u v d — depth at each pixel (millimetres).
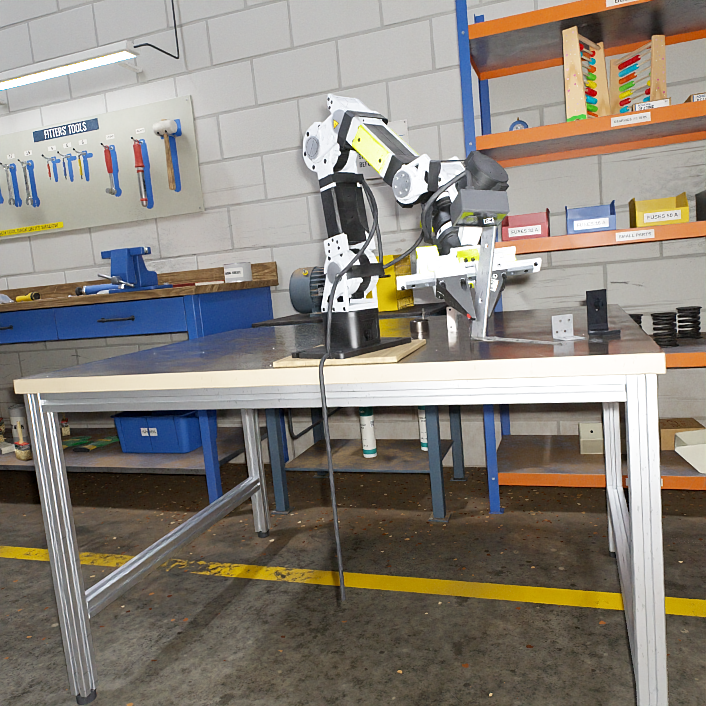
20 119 3275
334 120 1061
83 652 1375
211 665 1485
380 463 2359
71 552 1363
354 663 1442
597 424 2327
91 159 3154
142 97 3021
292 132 2799
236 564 2007
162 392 1193
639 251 2412
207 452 2388
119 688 1430
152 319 2384
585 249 2473
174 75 2950
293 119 2788
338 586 1805
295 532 2219
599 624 1504
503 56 2316
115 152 3101
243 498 2058
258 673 1438
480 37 2098
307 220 2837
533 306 2569
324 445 2683
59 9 3102
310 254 2856
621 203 2407
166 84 2969
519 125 2187
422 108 2599
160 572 2002
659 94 2116
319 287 2381
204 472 2412
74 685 1382
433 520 2202
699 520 2015
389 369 1028
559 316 1145
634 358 906
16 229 3373
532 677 1337
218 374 1135
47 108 3209
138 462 2584
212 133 2928
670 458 2181
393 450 2513
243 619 1675
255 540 2182
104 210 3173
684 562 1759
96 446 2885
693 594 1595
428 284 879
